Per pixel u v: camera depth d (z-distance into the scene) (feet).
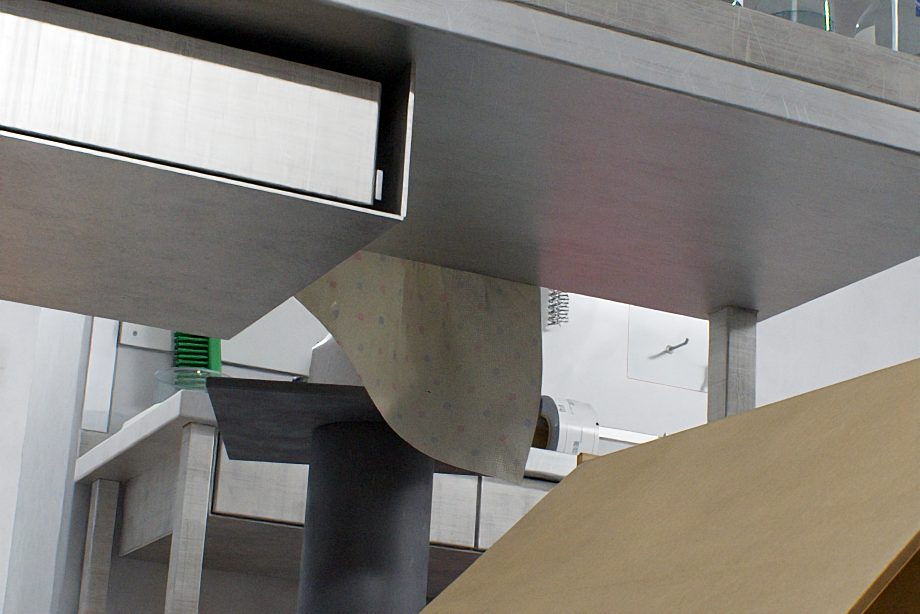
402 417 6.313
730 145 5.253
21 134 4.433
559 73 4.864
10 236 5.018
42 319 12.516
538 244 6.126
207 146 4.605
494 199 5.758
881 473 2.719
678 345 12.472
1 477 17.676
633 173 5.492
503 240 6.108
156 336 11.072
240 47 4.823
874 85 5.234
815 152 5.266
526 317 6.490
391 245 6.216
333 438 6.746
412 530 6.682
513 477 6.291
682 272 6.311
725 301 6.581
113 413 10.897
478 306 6.414
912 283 13.667
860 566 2.457
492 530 9.721
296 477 9.331
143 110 4.556
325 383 6.862
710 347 6.669
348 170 4.755
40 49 4.481
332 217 4.737
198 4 4.602
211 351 11.015
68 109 4.475
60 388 11.690
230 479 9.183
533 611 3.211
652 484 3.457
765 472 3.081
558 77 4.888
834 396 3.215
